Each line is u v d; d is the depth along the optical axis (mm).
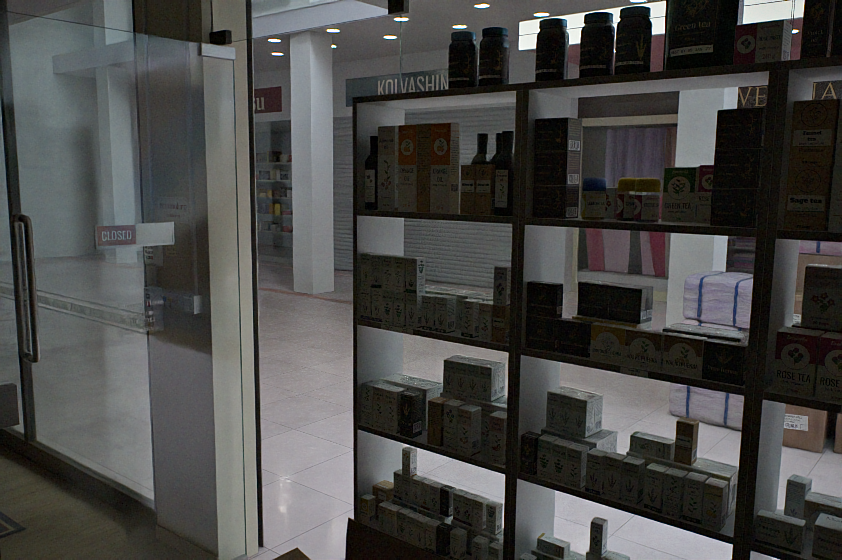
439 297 2005
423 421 2187
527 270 1827
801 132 1408
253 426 3355
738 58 1462
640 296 1707
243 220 3197
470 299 1968
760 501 1560
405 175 2039
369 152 2167
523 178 1784
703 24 1520
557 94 1838
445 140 1938
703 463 1698
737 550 1551
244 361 3277
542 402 1958
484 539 2023
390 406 2158
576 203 1789
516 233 1813
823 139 1386
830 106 1373
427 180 1991
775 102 1414
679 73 1523
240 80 3113
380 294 2140
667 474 1642
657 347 1628
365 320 2177
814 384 1447
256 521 3425
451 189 1953
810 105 1393
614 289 1749
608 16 1649
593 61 1657
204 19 2949
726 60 1517
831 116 1374
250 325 3284
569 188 1752
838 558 1444
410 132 2012
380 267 2125
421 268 2057
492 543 2001
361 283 2183
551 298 1787
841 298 1473
